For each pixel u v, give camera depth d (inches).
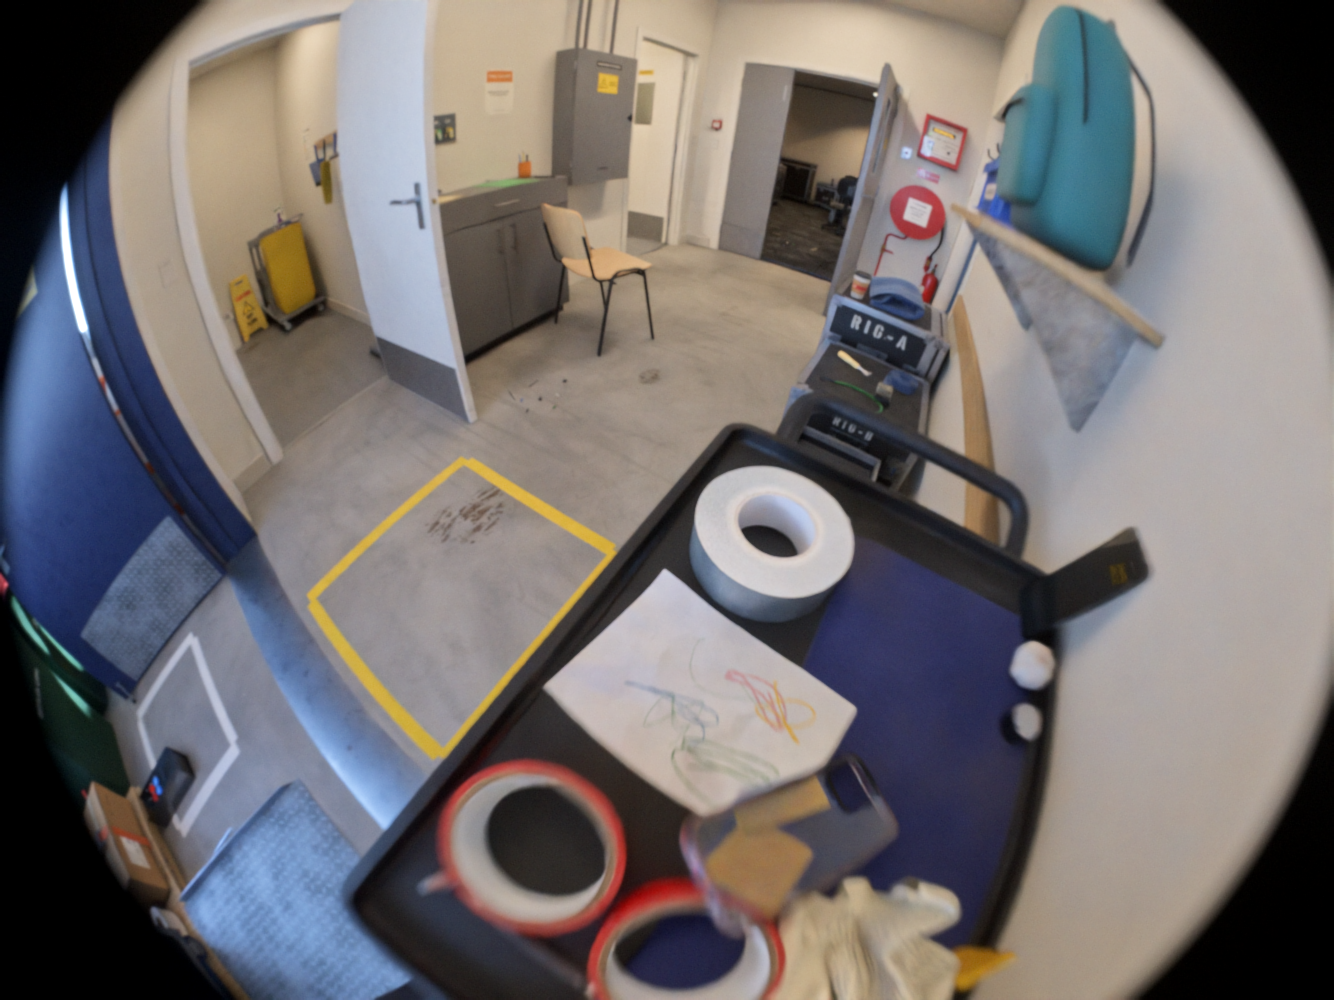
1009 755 10.49
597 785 10.02
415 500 57.12
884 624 14.36
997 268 29.31
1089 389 16.43
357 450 62.75
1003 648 13.68
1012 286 29.41
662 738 11.21
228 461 47.34
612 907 7.17
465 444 66.35
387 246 50.06
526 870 7.90
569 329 96.31
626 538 57.22
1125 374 13.80
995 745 10.85
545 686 11.87
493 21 43.33
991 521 26.17
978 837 8.50
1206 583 5.76
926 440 18.98
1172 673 6.00
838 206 214.89
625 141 91.94
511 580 50.71
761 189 132.50
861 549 16.72
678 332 99.53
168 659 27.26
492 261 73.22
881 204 114.30
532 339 91.89
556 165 84.43
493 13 41.58
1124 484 12.53
